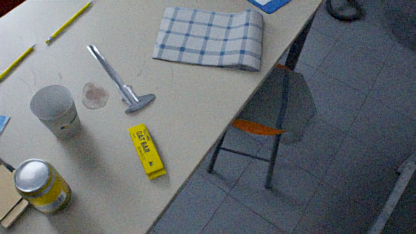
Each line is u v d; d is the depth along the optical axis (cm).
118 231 55.2
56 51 78.1
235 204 134.5
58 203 52.5
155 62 77.6
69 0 89.3
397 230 130.9
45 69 74.7
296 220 132.0
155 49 79.2
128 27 84.0
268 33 85.4
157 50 79.0
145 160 61.1
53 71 74.5
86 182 59.9
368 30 201.6
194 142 65.8
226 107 71.2
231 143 150.8
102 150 63.7
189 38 81.9
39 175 48.4
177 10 87.7
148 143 63.2
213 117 69.5
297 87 111.8
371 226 119.4
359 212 135.0
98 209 57.2
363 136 156.7
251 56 77.3
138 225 56.0
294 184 140.9
